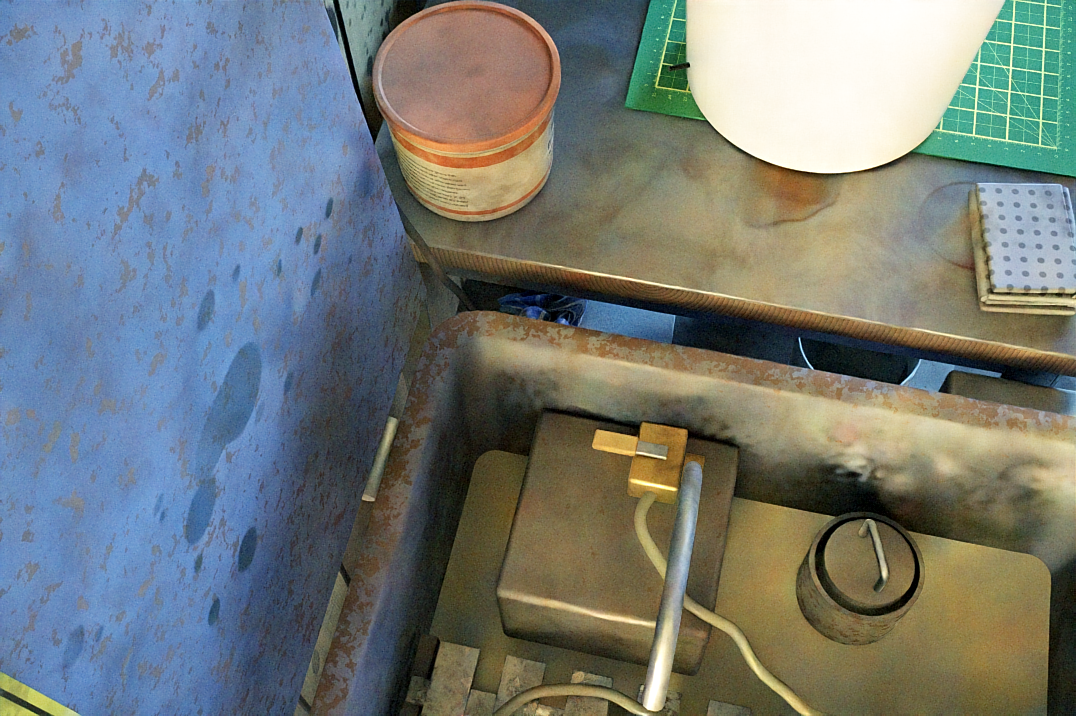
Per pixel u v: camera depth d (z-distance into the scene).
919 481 0.934
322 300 0.708
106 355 0.495
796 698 0.887
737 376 0.870
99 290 0.484
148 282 0.519
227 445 0.614
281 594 0.709
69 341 0.469
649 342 0.885
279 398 0.668
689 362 0.877
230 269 0.591
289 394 0.680
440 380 0.876
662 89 0.995
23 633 0.466
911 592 0.948
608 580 0.894
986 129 0.966
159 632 0.571
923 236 0.922
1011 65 0.996
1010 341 0.877
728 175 0.955
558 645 0.976
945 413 0.851
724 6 0.843
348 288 0.745
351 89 0.707
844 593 0.917
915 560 0.944
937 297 0.896
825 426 0.890
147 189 0.508
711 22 0.874
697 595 0.886
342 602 1.273
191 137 0.537
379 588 0.803
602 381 0.907
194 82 0.533
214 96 0.552
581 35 1.029
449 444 0.930
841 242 0.922
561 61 1.016
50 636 0.484
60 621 0.489
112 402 0.504
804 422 0.892
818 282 0.906
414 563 0.882
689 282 0.909
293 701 0.751
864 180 0.949
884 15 0.778
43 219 0.443
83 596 0.503
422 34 0.897
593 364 0.887
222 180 0.570
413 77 0.877
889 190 0.944
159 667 0.576
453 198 0.913
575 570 0.898
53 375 0.462
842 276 0.908
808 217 0.933
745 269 0.913
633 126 0.981
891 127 0.900
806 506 1.021
